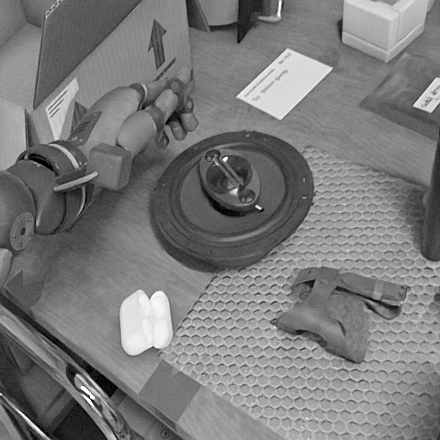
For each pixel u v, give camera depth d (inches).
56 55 25.43
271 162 28.02
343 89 32.47
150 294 28.72
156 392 26.06
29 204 20.05
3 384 50.96
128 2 28.25
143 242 30.42
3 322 28.00
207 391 25.54
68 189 20.44
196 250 26.49
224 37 37.02
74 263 30.79
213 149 28.32
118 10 27.87
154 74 32.15
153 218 31.06
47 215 20.50
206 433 24.62
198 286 28.31
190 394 25.64
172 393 25.86
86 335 28.41
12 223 19.55
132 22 29.59
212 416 24.93
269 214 26.50
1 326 28.07
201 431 24.71
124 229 31.15
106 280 29.76
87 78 28.80
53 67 25.94
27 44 41.32
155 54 31.63
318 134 31.28
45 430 40.70
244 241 25.95
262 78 34.28
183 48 33.10
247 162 27.16
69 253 31.21
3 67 40.63
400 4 31.41
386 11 31.39
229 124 33.17
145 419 52.03
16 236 19.82
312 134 31.38
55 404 63.34
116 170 17.92
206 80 35.43
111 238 31.05
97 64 28.94
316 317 24.00
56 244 31.74
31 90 38.63
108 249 30.73
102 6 26.15
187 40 33.10
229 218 27.39
